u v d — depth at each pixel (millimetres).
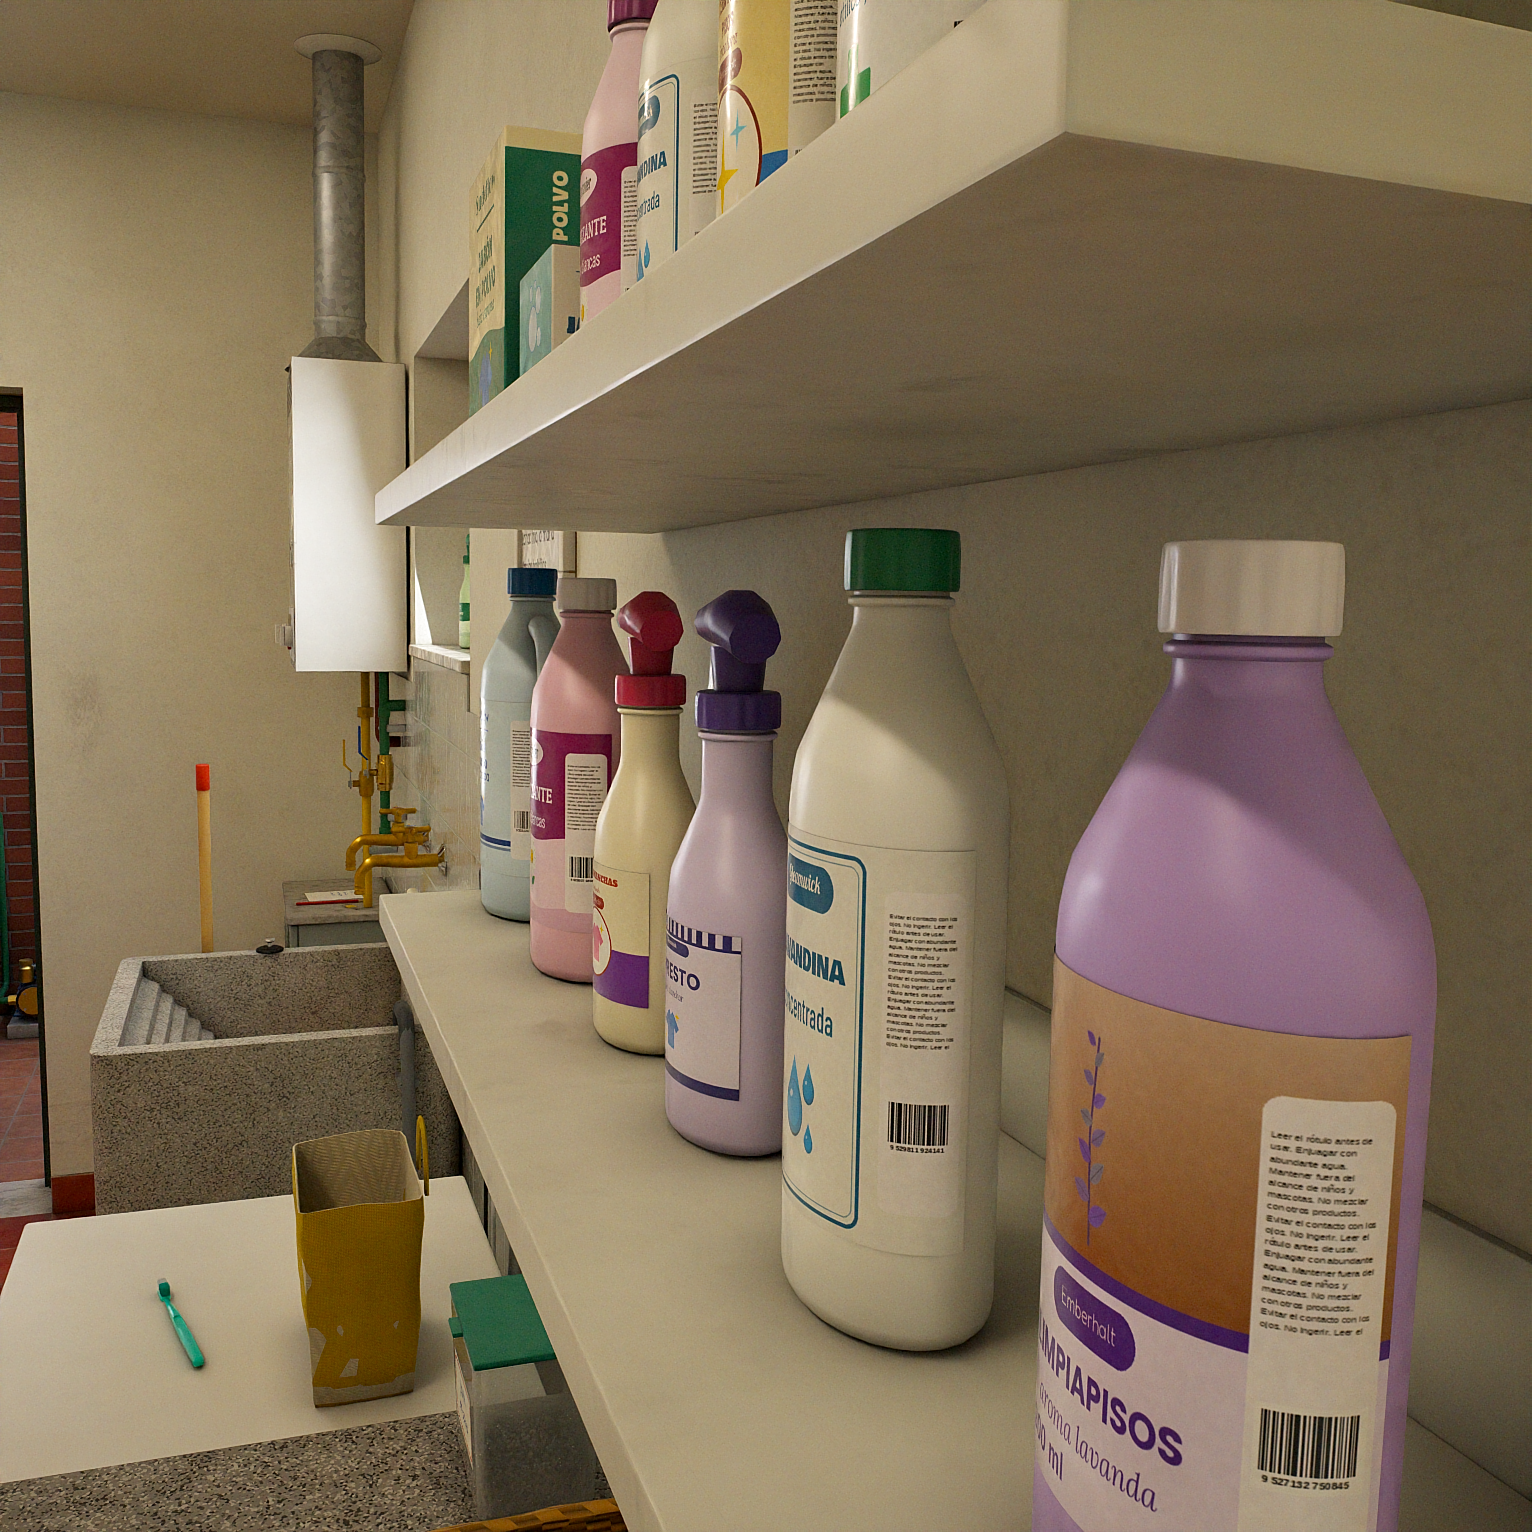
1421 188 200
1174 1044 293
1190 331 303
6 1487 1130
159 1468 1161
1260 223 218
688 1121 640
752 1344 471
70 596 3584
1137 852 306
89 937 3679
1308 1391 283
